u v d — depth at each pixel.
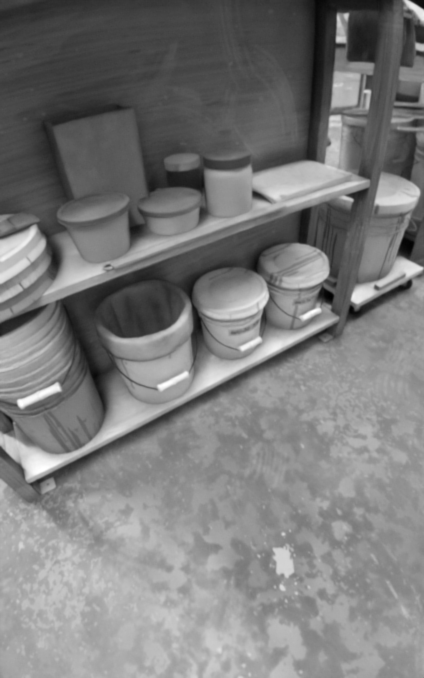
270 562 0.659
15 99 0.503
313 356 1.043
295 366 1.021
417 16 0.953
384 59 0.581
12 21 0.429
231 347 0.882
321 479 0.772
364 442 0.826
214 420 0.911
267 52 0.657
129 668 0.542
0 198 0.580
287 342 0.970
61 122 0.555
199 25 0.566
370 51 0.641
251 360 0.933
